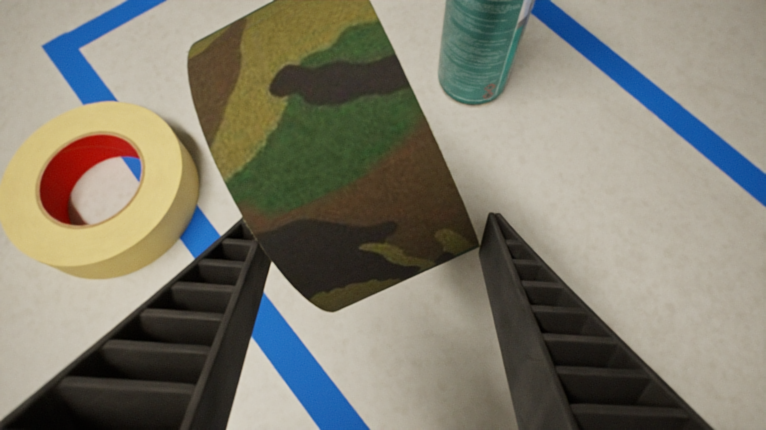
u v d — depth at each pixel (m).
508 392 0.340
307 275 0.142
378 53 0.125
